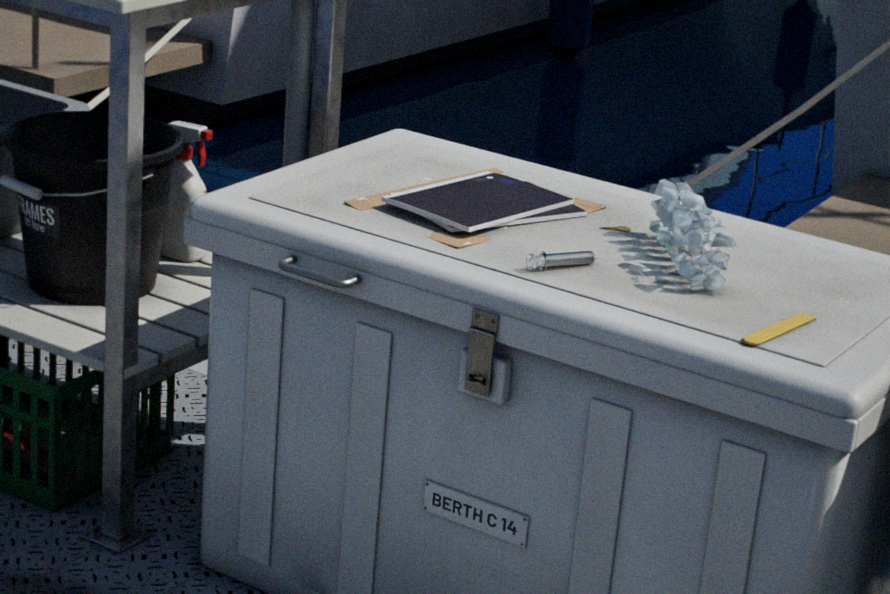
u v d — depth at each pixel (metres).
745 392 2.322
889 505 2.567
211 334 2.808
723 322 2.430
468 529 2.640
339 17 3.128
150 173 3.033
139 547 2.988
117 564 2.933
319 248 2.624
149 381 2.953
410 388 2.630
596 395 2.467
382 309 2.620
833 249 2.748
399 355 2.625
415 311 2.562
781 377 2.298
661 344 2.373
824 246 2.757
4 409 3.065
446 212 2.687
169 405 3.267
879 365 2.345
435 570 2.692
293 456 2.781
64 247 3.061
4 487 3.115
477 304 2.506
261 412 2.785
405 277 2.556
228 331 2.785
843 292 2.572
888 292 2.587
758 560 2.401
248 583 2.900
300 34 3.131
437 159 2.993
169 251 3.337
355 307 2.645
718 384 2.340
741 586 2.419
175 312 3.114
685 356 2.356
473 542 2.642
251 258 2.695
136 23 2.702
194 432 3.390
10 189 3.333
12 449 3.161
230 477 2.861
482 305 2.501
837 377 2.298
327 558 2.798
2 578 2.866
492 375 2.518
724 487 2.394
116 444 2.931
